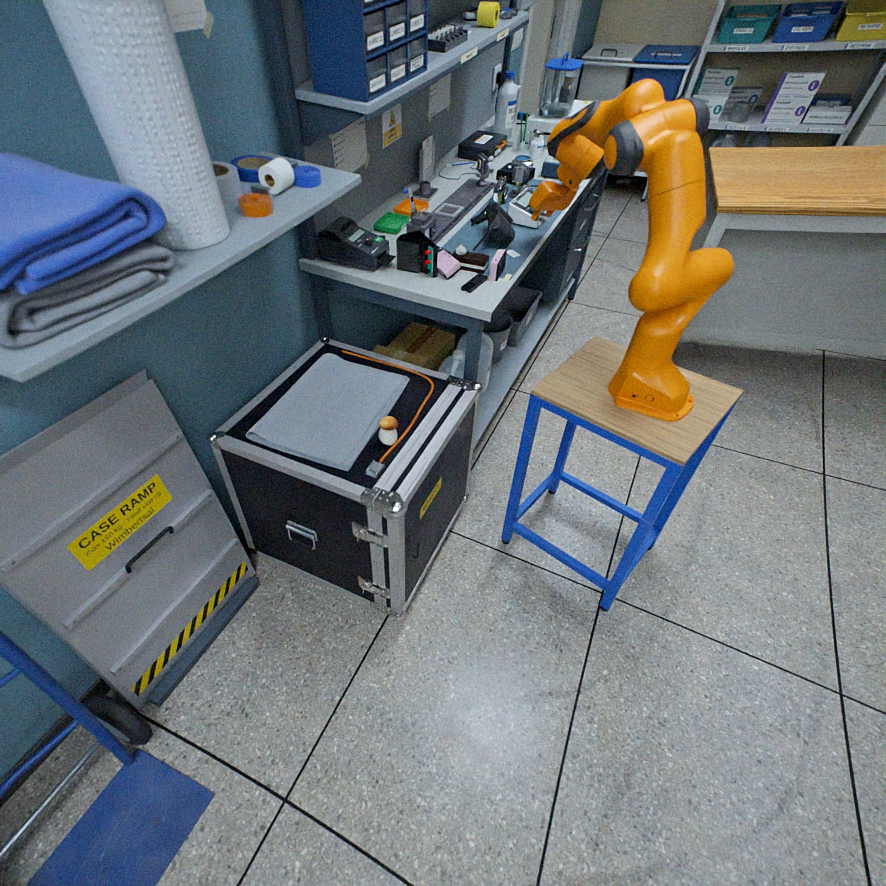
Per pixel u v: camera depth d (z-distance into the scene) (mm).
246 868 1451
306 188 1418
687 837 1514
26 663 1155
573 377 1626
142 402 1427
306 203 1354
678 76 4026
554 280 2973
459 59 1888
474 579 2007
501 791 1556
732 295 2668
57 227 874
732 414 2692
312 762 1597
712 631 1899
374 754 1609
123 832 1502
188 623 1768
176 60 1012
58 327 924
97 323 958
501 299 1691
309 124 1617
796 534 2196
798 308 2648
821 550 2148
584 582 2011
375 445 1564
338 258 1814
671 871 1467
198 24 1328
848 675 1826
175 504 1597
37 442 1225
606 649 1838
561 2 3802
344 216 1975
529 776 1582
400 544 1513
